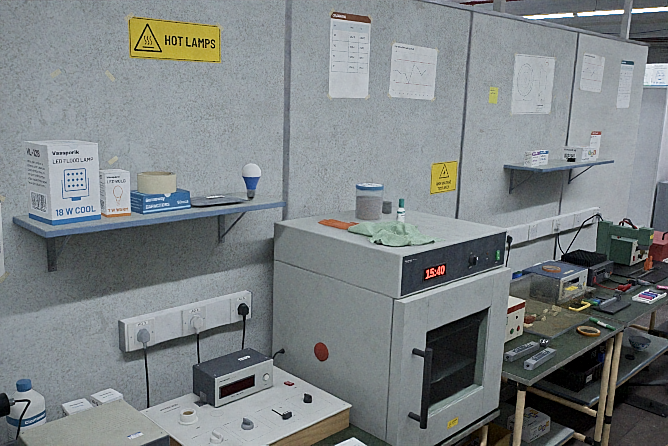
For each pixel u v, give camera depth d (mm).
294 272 2074
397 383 1809
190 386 2073
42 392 1725
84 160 1530
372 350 1863
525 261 3565
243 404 1831
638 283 3405
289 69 2136
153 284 1911
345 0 2263
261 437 1660
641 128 5485
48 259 1670
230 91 1987
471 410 2119
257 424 1724
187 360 2046
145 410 1779
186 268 1984
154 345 1950
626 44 4025
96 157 1551
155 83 1804
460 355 2279
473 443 2773
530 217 3518
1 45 1509
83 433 1530
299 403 1848
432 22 2628
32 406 1579
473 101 2935
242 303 2104
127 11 1711
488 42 2939
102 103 1706
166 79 1826
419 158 2722
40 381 1716
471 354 2254
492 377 2183
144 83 1780
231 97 1993
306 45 2172
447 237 1972
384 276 1793
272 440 1649
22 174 1593
